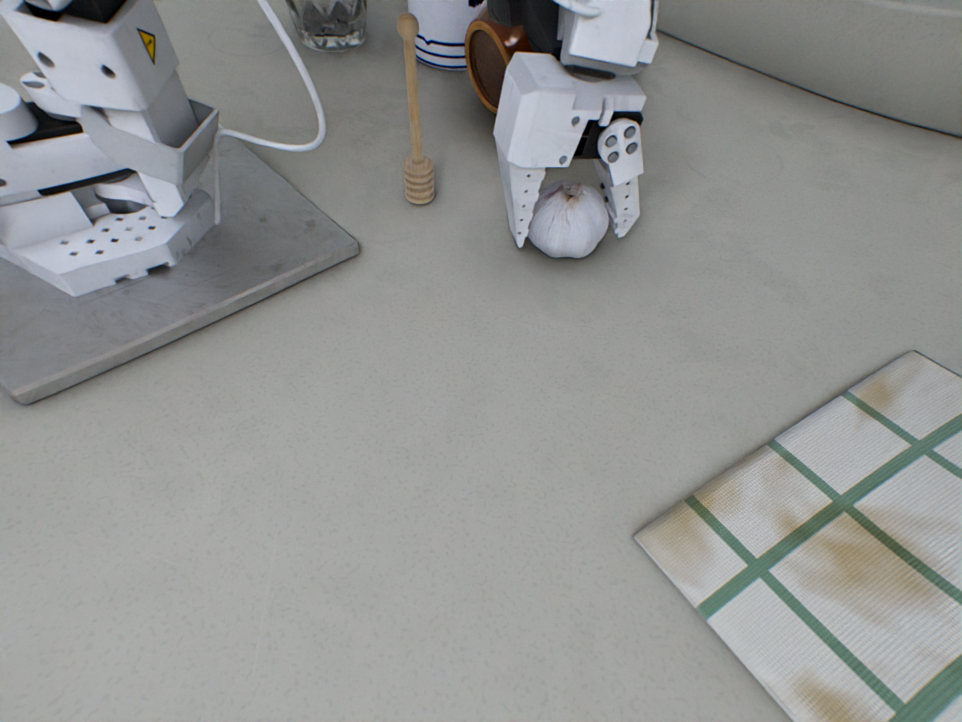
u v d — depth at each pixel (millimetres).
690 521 266
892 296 368
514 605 243
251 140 332
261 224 376
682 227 407
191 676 226
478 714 219
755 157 463
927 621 247
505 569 252
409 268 372
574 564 255
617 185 343
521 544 259
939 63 465
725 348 337
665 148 469
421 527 263
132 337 313
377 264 373
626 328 345
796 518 269
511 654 232
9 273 338
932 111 477
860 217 417
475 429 296
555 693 224
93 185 342
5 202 316
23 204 319
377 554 255
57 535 258
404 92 512
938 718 227
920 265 386
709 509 270
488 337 337
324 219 382
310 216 383
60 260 325
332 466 281
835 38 498
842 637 240
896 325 353
